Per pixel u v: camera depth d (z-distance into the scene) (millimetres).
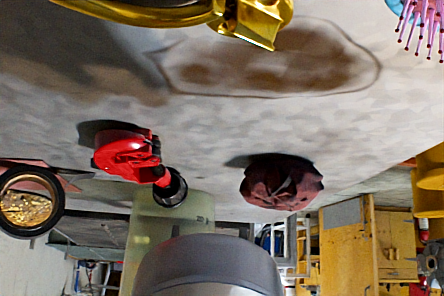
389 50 190
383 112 257
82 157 376
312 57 198
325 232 4949
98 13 156
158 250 201
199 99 251
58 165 406
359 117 266
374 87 226
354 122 274
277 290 185
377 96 236
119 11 158
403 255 4752
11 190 520
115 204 593
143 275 190
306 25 175
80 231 893
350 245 4464
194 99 251
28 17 175
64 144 342
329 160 356
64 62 212
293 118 272
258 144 324
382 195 4442
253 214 625
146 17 161
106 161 311
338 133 295
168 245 202
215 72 216
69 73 224
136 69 218
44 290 1630
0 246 1075
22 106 269
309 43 186
